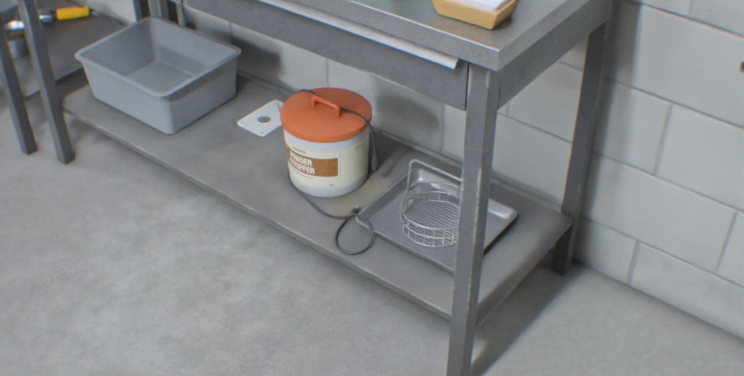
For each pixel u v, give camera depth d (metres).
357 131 2.040
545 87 2.019
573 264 2.232
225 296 2.157
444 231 2.036
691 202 1.914
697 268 1.999
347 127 2.042
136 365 1.978
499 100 1.439
